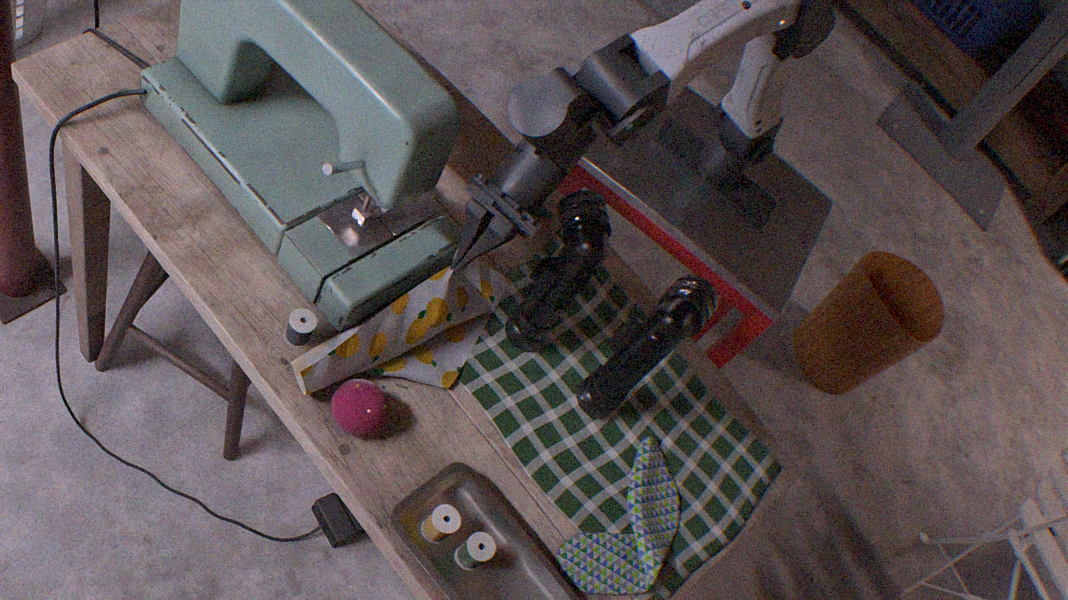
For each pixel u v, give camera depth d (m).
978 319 1.998
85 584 1.615
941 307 1.622
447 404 0.955
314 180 0.998
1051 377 1.934
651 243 2.012
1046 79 2.166
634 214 1.117
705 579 1.656
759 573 1.664
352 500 0.909
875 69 2.425
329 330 0.987
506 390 0.964
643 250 2.001
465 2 2.344
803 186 1.135
